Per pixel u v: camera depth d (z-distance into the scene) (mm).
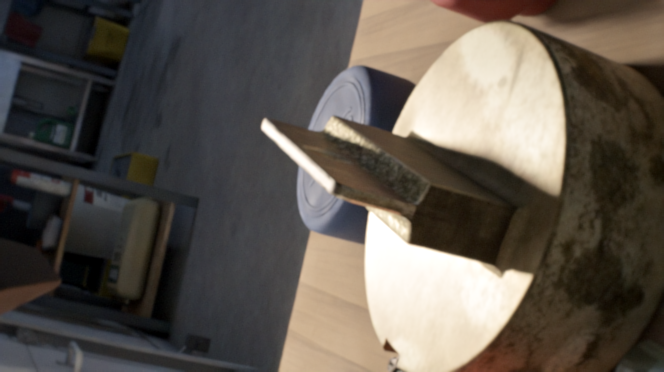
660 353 196
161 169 4103
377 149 238
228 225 2929
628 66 258
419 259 260
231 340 2633
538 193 214
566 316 216
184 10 4568
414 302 256
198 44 4036
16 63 5954
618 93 226
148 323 3275
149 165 4169
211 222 3122
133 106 5293
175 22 4716
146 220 3380
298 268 2288
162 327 3296
